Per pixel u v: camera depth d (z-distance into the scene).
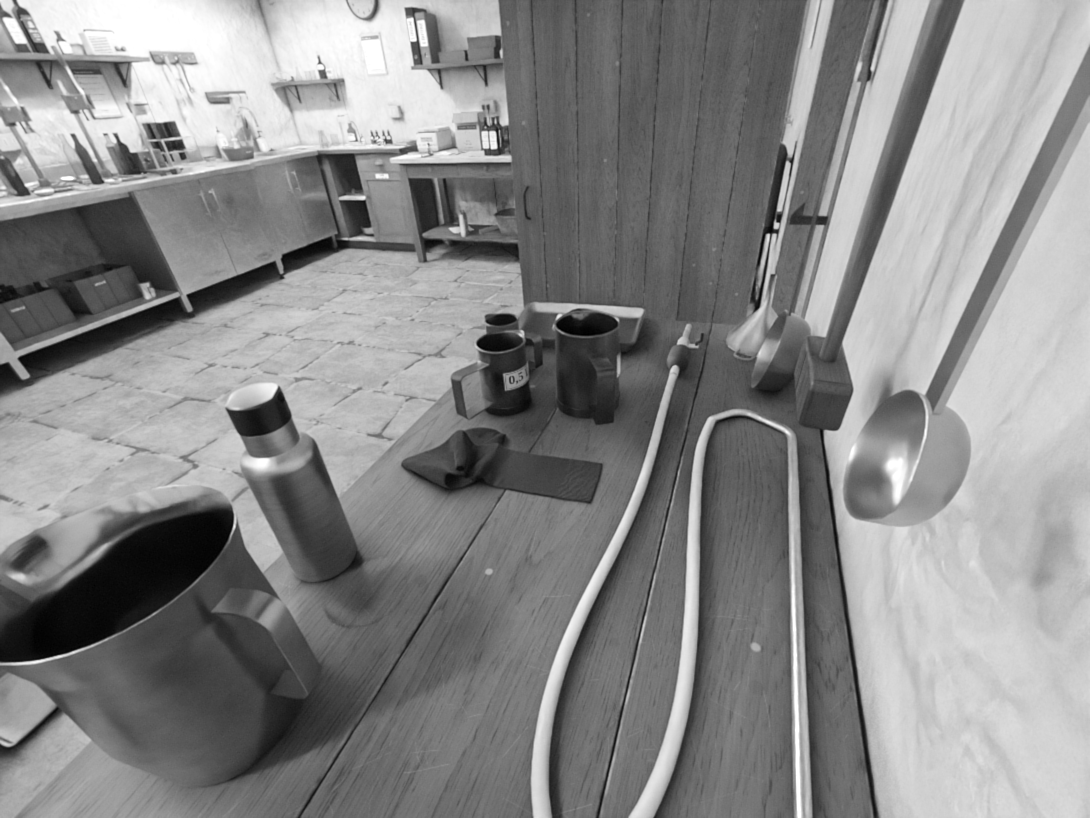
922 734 0.315
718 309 2.297
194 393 2.699
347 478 2.027
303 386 2.700
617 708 0.419
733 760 0.383
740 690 0.426
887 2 0.792
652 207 2.171
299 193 4.428
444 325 3.297
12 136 3.090
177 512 0.391
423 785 0.381
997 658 0.255
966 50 0.433
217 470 2.121
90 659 0.277
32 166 2.985
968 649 0.281
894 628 0.379
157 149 3.546
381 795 0.378
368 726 0.419
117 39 3.417
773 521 0.581
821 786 0.367
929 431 0.218
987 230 0.341
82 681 0.287
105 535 0.374
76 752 1.221
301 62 4.587
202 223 3.594
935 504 0.221
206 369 2.941
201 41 4.042
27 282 3.285
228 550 0.330
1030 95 0.317
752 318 0.927
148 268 3.521
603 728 0.407
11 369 2.820
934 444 0.216
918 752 0.317
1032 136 0.307
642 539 0.570
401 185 4.443
